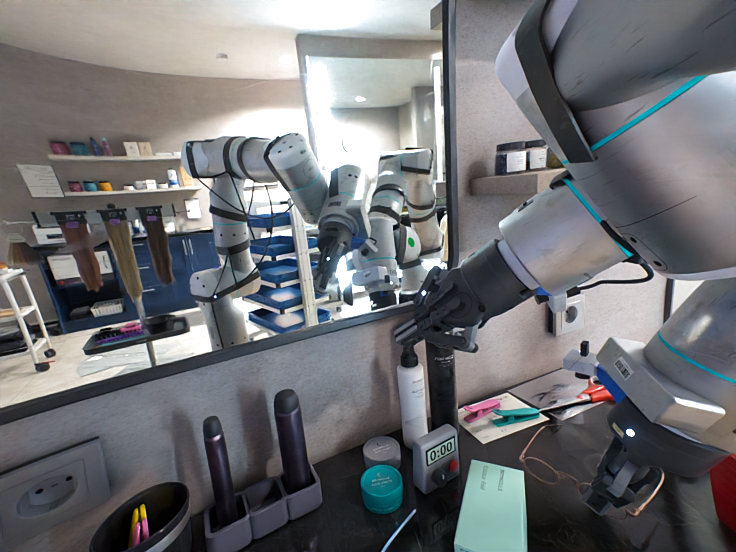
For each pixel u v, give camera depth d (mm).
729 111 241
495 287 416
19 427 523
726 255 266
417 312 499
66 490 551
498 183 681
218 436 526
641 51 203
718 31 182
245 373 624
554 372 910
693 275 284
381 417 755
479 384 850
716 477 557
